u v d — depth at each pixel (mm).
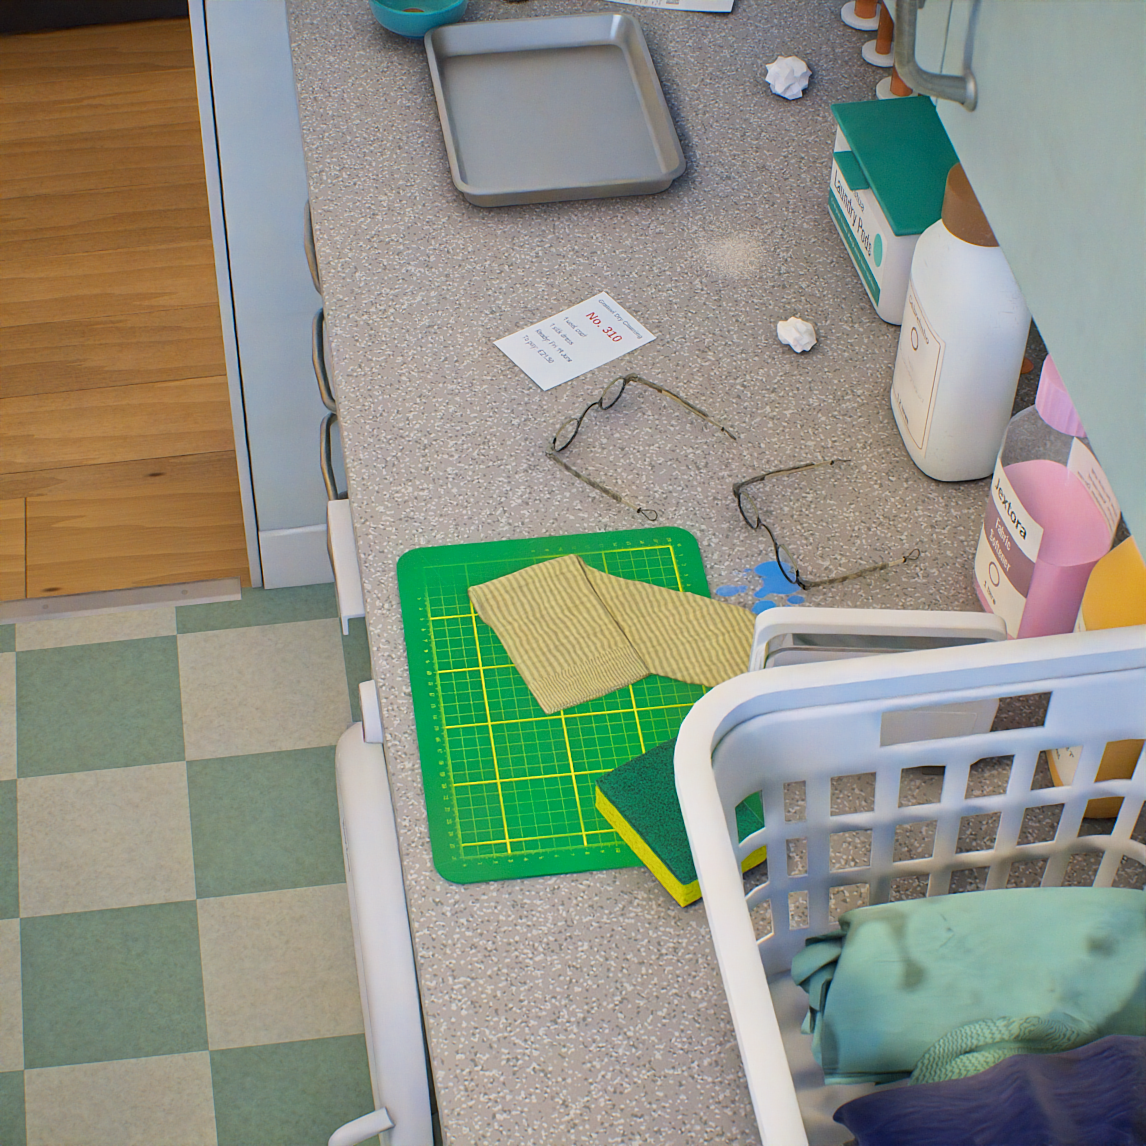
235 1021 2449
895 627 1485
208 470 3014
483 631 1632
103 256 3306
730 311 1877
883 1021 1287
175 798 2650
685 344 1848
